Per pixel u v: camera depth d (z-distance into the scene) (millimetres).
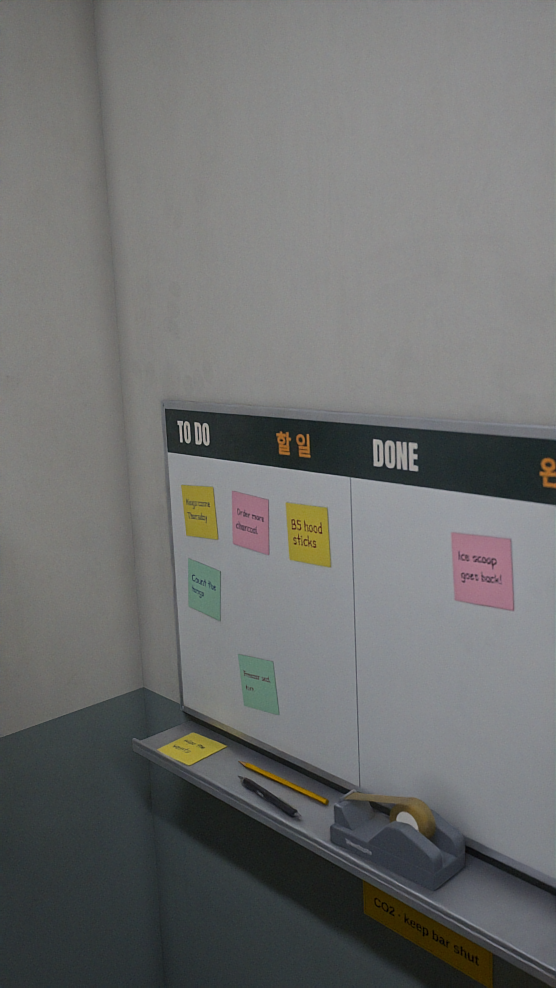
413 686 1092
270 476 1224
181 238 1306
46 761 1454
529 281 914
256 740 1334
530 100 884
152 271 1368
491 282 945
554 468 910
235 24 1162
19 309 1347
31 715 1428
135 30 1311
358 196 1057
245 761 1327
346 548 1139
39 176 1347
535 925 955
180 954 1605
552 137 873
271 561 1248
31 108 1328
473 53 922
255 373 1234
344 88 1049
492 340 955
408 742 1112
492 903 992
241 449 1259
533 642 959
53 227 1369
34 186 1343
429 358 1018
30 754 1434
